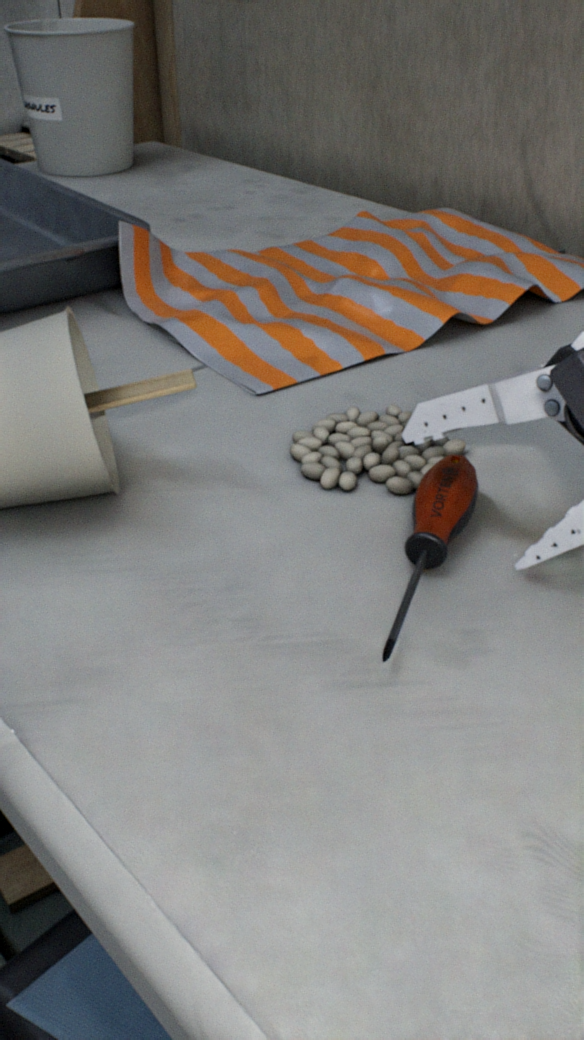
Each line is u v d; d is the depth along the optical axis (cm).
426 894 28.3
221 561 42.7
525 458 50.3
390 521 45.3
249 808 31.0
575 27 76.3
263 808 31.0
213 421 54.2
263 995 25.7
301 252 79.0
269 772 32.3
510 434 52.6
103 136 101.4
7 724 34.4
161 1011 27.5
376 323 65.3
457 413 40.0
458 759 32.7
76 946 63.5
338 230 82.6
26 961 62.7
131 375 59.6
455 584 41.1
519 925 27.4
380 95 94.2
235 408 55.6
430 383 58.2
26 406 41.2
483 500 46.8
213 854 29.6
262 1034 24.9
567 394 28.8
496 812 30.8
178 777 32.2
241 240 83.1
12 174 88.3
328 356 60.5
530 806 31.0
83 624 39.0
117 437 52.7
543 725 34.0
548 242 85.3
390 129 94.7
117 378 59.2
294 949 26.9
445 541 41.2
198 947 27.0
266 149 110.0
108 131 101.5
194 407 55.7
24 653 37.6
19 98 276.9
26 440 41.5
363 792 31.6
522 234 87.1
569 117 79.5
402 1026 25.0
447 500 42.3
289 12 99.6
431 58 88.0
